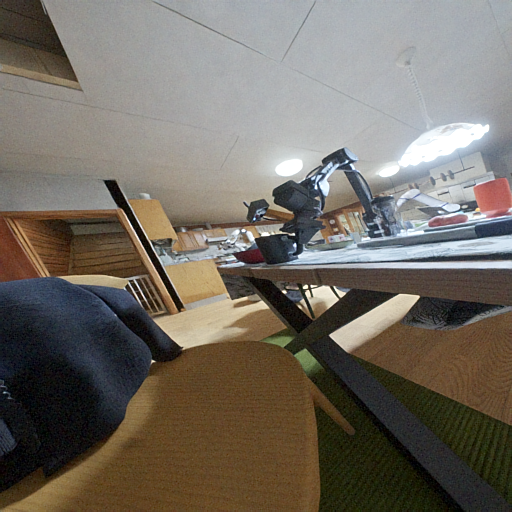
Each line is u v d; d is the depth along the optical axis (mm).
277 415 233
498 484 325
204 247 4333
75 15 683
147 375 377
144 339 419
